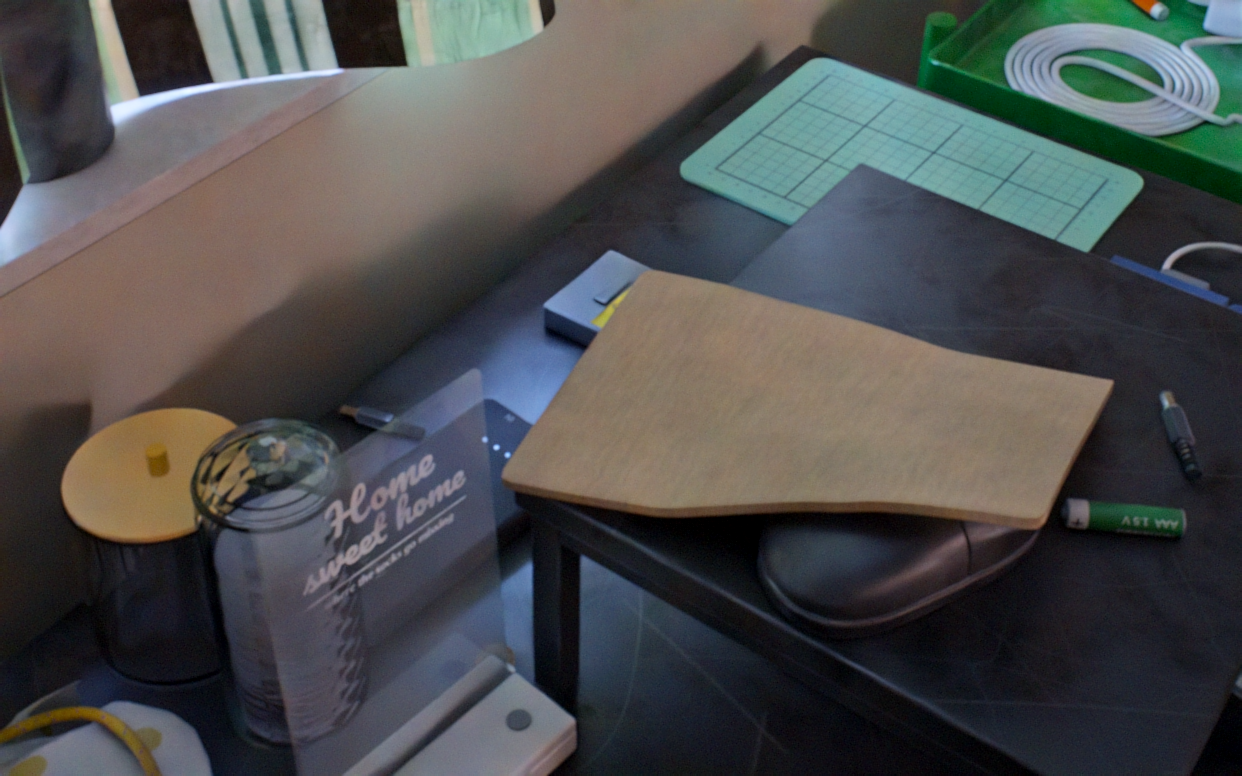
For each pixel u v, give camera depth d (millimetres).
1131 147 1094
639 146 1093
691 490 623
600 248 973
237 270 802
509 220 992
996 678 585
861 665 586
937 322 737
